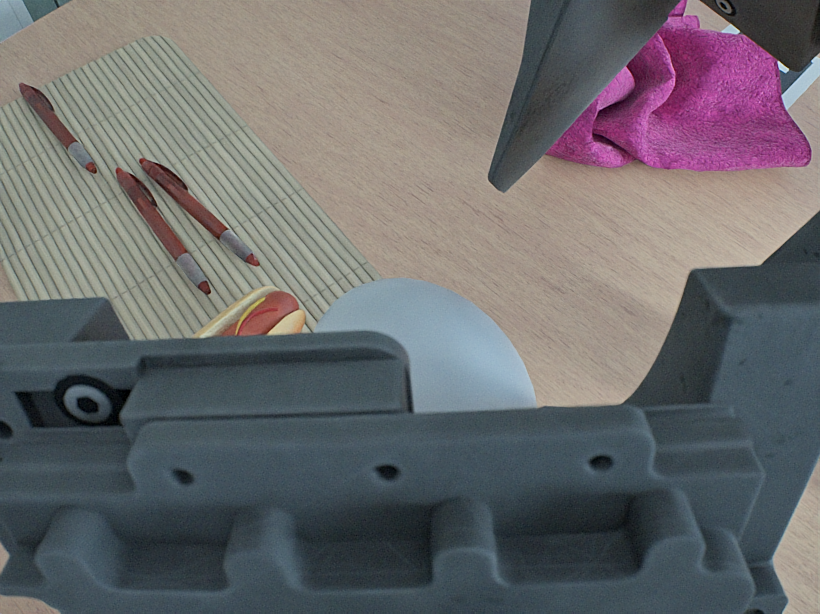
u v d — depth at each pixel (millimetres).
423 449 59
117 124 513
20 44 574
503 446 58
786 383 78
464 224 468
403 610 64
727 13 169
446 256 454
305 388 66
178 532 66
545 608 64
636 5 162
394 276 446
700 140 493
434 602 63
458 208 475
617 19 161
